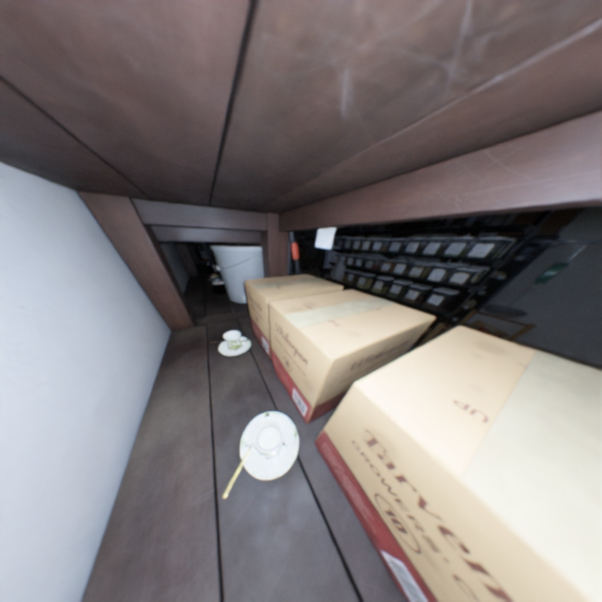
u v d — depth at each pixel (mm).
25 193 246
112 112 117
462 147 146
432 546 104
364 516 184
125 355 357
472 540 80
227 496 221
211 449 270
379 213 240
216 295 1015
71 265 289
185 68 85
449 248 1283
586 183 111
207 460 257
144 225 412
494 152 140
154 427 299
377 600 159
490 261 1106
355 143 145
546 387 131
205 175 228
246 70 85
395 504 126
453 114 110
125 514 204
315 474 245
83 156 183
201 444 276
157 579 166
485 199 151
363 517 187
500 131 125
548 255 2053
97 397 261
